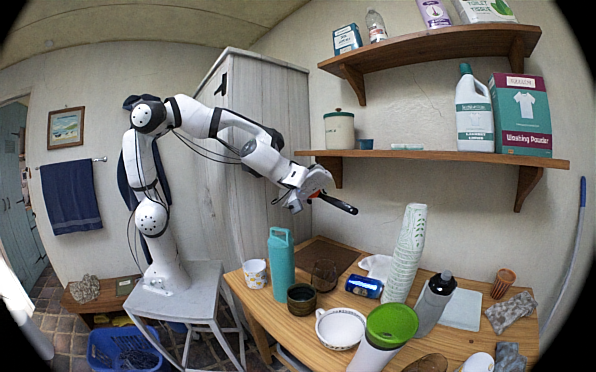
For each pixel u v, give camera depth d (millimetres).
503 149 240
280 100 786
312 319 387
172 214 1162
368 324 174
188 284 548
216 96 729
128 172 429
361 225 745
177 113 457
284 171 527
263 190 763
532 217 194
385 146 633
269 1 765
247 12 853
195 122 485
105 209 811
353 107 717
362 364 163
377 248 685
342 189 811
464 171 411
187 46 1088
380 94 614
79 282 513
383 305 205
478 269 339
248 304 449
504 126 229
